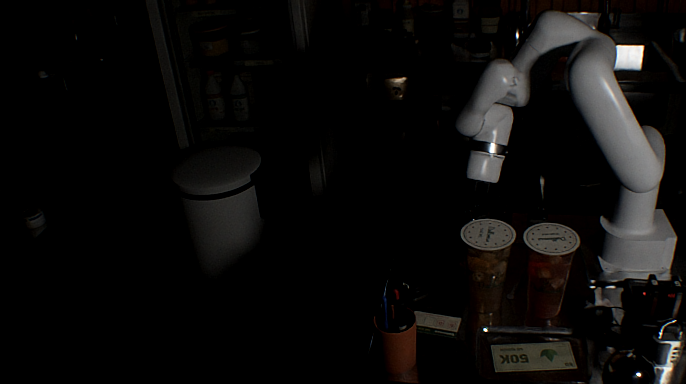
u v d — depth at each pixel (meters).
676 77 2.222
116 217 2.040
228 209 2.231
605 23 2.653
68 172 2.029
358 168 3.480
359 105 3.280
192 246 2.370
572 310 1.130
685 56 2.256
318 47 2.513
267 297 2.490
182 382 2.313
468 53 2.645
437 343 1.098
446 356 1.069
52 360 1.772
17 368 1.626
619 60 2.662
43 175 2.031
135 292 2.165
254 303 2.462
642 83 2.218
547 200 2.591
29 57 3.143
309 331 2.495
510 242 1.067
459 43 2.719
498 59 1.141
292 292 2.721
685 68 2.281
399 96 2.968
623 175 1.028
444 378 1.026
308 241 2.901
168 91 2.584
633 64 2.655
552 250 1.034
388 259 2.858
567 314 1.123
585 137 3.070
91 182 1.954
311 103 2.460
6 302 1.587
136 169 3.188
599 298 1.068
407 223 1.429
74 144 2.985
